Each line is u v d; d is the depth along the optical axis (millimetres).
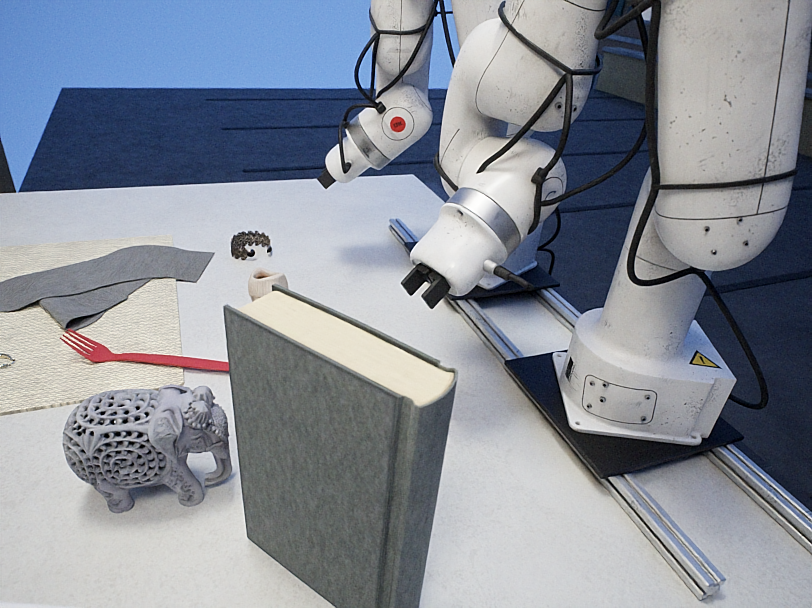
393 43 685
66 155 3473
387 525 332
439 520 484
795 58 318
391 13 672
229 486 498
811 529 481
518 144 507
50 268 790
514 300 821
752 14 308
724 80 326
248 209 1035
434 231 510
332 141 4189
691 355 550
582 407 569
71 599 402
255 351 339
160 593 411
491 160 494
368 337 329
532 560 458
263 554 444
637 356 532
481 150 520
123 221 950
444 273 484
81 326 675
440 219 518
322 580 407
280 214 1026
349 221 1023
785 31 310
